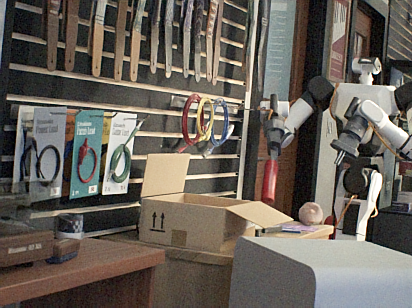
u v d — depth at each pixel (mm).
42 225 2313
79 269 1486
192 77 3151
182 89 3080
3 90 2094
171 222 2554
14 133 2153
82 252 1670
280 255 2044
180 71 3083
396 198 7634
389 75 6515
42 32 2153
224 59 3464
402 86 3720
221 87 3424
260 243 2190
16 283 1312
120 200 2721
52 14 2167
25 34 2153
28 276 1377
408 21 7301
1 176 2118
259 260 2165
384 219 6533
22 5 2150
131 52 2455
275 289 2056
